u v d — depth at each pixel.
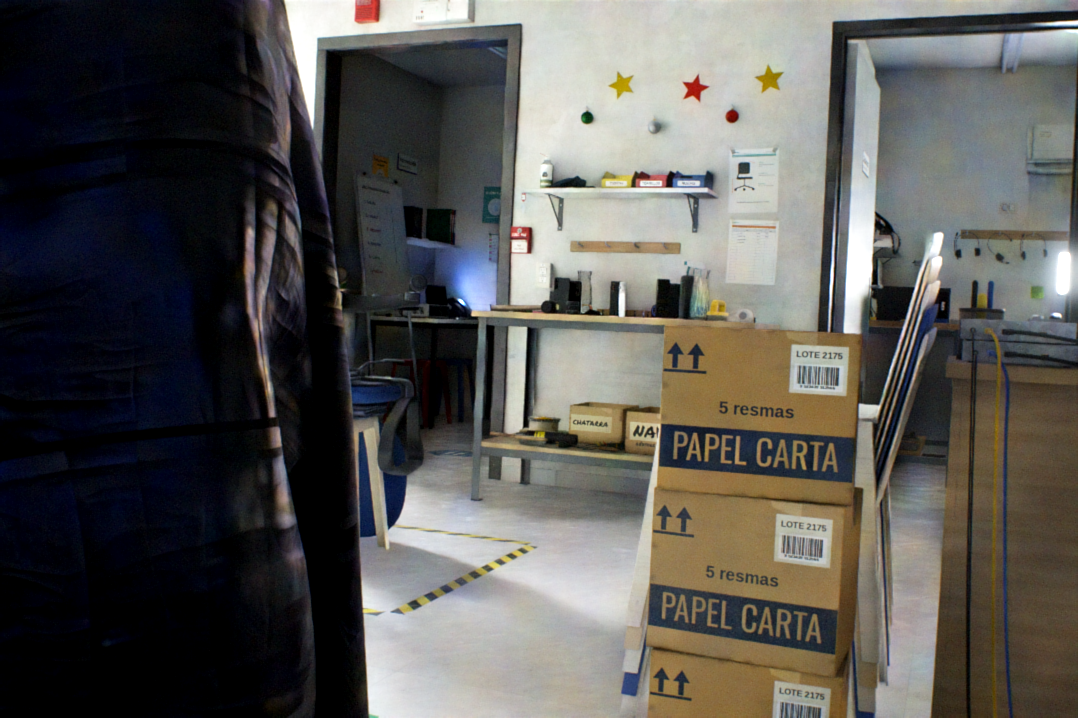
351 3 5.296
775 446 1.605
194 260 0.266
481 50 6.912
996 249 6.664
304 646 0.270
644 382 4.750
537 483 4.941
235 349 0.265
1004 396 1.723
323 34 5.360
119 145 0.270
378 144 7.284
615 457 4.193
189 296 0.265
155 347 0.264
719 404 1.630
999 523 1.728
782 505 1.598
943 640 1.763
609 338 4.809
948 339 6.335
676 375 1.650
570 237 4.874
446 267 8.125
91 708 0.259
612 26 4.784
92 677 0.260
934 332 2.003
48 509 0.265
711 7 4.613
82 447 0.265
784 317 4.514
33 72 0.277
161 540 0.258
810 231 4.468
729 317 4.603
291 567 0.265
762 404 1.610
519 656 2.412
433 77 7.773
